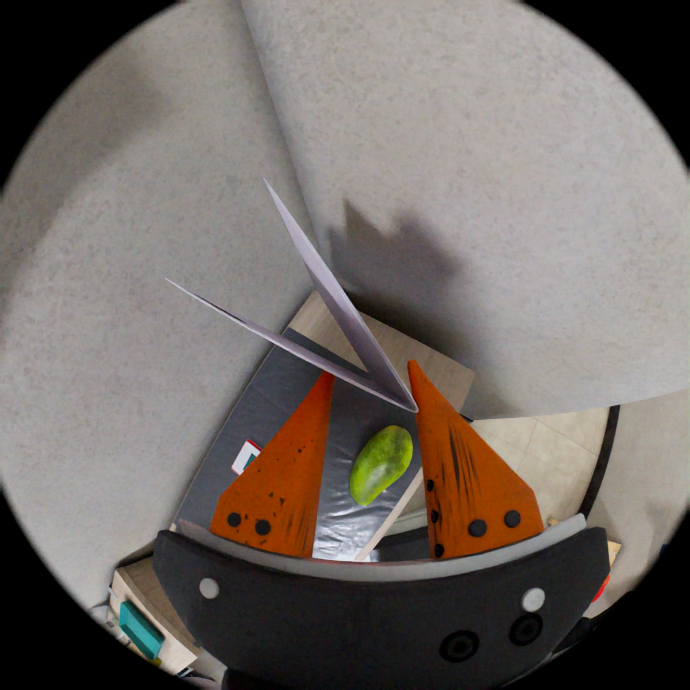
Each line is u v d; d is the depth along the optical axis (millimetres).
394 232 286
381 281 418
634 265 91
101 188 81
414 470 326
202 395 319
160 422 248
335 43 81
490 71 62
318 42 81
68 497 92
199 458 367
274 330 433
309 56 97
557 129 69
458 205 193
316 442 68
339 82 120
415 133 145
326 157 219
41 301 66
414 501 947
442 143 141
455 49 58
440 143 142
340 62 99
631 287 106
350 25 61
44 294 68
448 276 300
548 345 268
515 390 457
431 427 64
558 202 117
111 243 115
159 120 86
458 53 60
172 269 190
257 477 55
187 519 314
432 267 304
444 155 152
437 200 203
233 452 366
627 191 58
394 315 512
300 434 69
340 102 142
